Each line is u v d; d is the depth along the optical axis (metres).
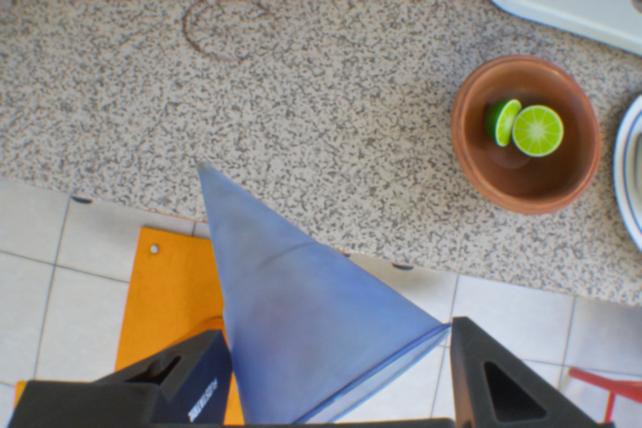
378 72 0.451
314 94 0.446
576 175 0.405
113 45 0.443
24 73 0.437
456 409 0.135
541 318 1.339
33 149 0.430
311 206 0.436
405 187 0.441
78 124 0.434
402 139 0.446
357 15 0.456
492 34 0.461
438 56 0.456
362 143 0.444
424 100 0.451
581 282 0.440
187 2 0.451
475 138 0.434
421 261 0.435
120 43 0.444
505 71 0.411
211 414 0.127
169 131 0.437
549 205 0.393
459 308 1.332
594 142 0.401
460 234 0.439
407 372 1.308
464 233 0.440
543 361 1.327
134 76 0.441
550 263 0.440
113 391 0.097
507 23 0.463
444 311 1.329
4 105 0.433
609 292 0.440
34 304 1.280
